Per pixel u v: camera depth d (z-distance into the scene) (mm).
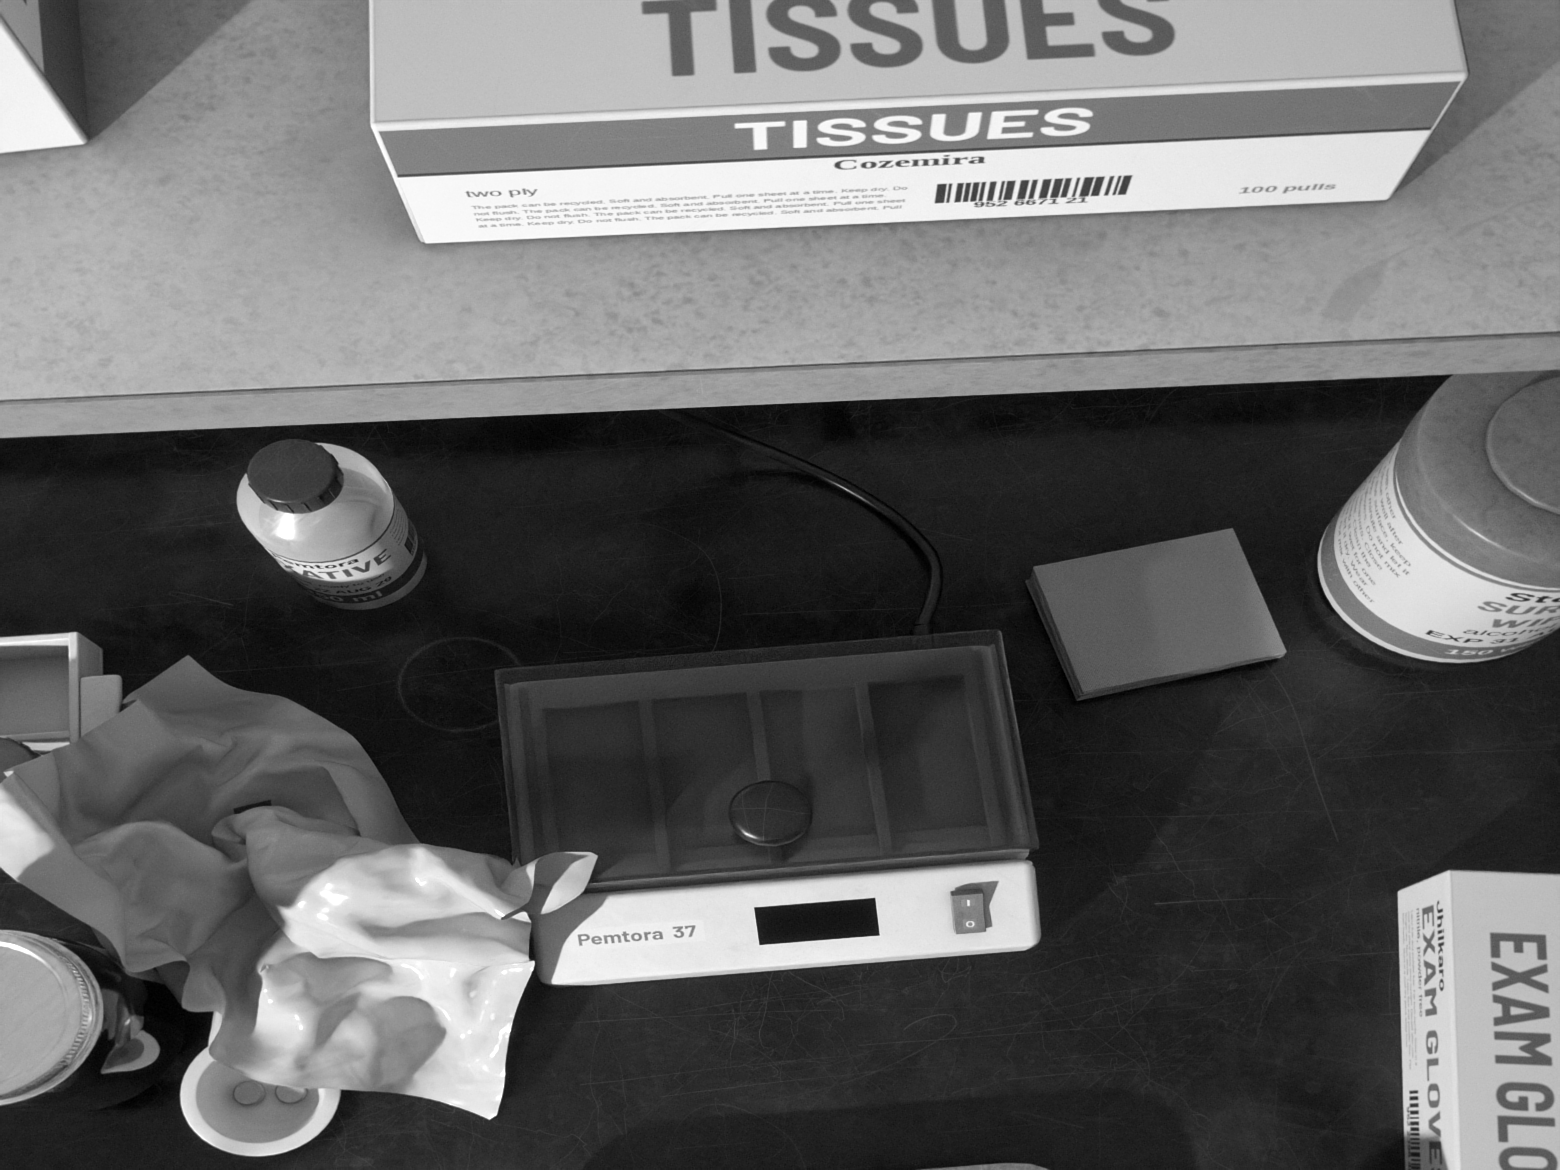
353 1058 835
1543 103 494
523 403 492
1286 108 440
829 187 468
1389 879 874
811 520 932
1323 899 872
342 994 836
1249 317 479
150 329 486
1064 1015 860
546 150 446
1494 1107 776
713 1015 865
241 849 852
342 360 482
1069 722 899
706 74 434
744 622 918
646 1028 864
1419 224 485
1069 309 481
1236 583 900
